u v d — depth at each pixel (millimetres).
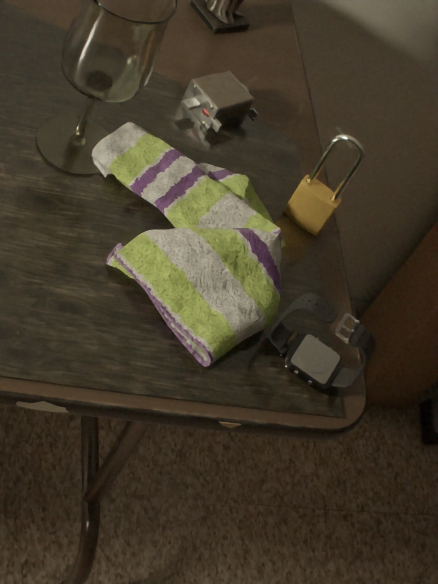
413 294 1627
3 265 792
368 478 1702
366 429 1766
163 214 882
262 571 1528
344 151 1501
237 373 804
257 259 830
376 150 1502
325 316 782
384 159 1519
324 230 939
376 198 1591
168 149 892
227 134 974
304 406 806
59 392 742
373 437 1760
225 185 889
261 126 999
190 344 801
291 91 1050
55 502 1486
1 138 873
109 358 772
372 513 1660
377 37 1324
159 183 868
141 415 759
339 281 906
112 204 869
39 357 752
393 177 1553
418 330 1604
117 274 825
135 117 946
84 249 829
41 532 1448
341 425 809
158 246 816
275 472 1649
